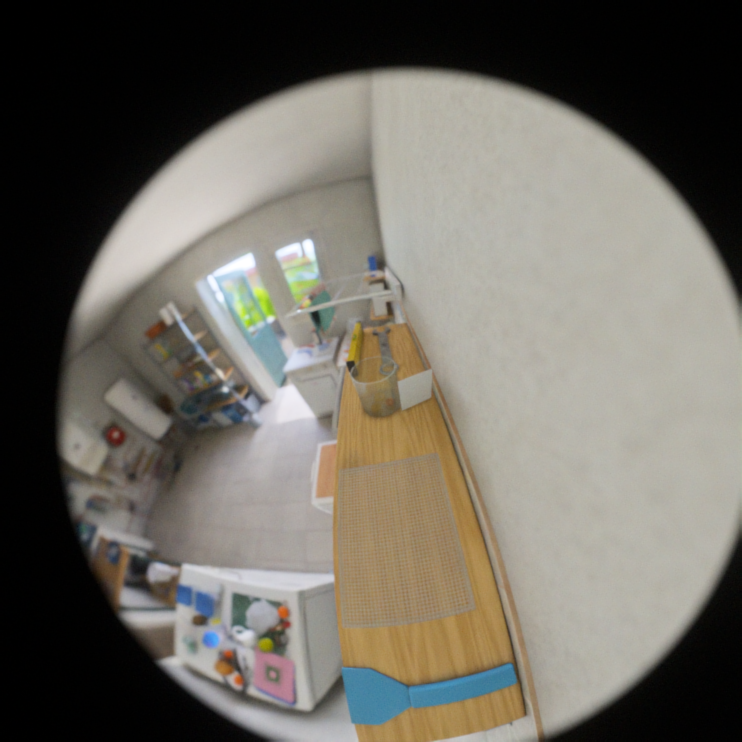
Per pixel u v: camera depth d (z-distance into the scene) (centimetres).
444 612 14.6
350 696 7.6
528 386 10.4
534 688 5.9
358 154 55.2
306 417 241.3
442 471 26.1
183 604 33.9
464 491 23.9
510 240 7.6
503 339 11.9
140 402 131.2
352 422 33.4
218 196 42.7
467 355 19.0
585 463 6.7
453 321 20.6
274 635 40.6
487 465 18.8
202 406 212.7
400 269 53.7
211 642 25.5
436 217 15.5
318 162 54.0
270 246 118.4
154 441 171.6
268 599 51.5
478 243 10.7
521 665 8.3
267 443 216.5
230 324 178.7
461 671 9.7
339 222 120.3
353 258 151.4
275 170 46.6
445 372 29.0
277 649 36.5
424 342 41.0
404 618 14.4
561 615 6.6
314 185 85.0
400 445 29.6
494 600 14.7
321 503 84.4
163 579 68.4
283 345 423.1
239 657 29.0
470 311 15.7
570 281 5.3
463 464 25.3
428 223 18.4
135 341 109.3
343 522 22.2
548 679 5.1
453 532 20.6
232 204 60.2
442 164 9.3
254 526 145.8
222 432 237.7
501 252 8.8
